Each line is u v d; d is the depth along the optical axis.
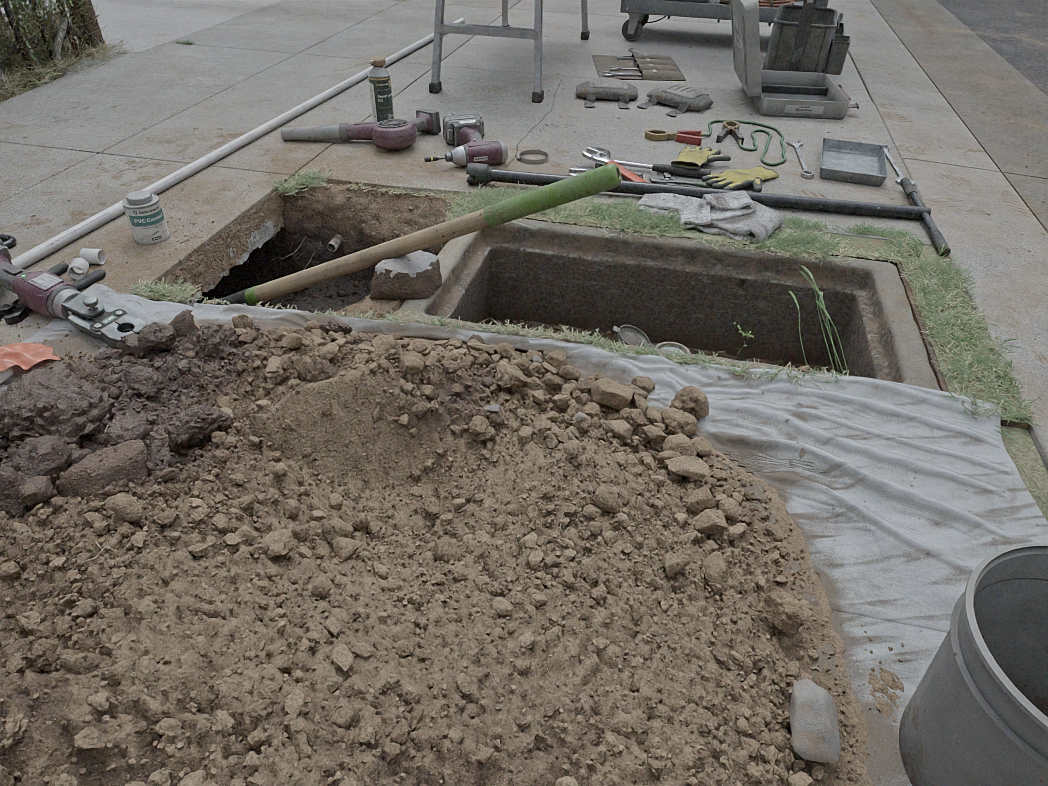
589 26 3.556
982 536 1.019
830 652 0.872
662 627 0.839
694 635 0.841
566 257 1.774
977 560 0.992
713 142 2.271
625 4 3.192
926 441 1.185
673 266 1.731
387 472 1.005
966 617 0.648
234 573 0.746
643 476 1.046
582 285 1.816
